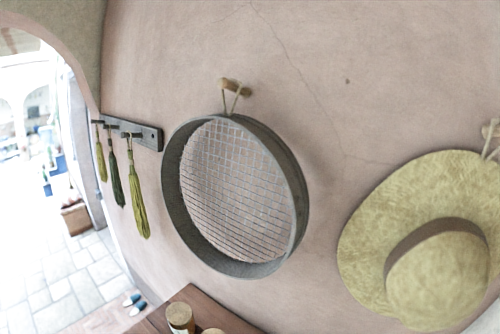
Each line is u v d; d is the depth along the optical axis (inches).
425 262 6.45
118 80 25.65
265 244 16.94
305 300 16.14
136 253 44.12
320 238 13.70
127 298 59.27
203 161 18.48
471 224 5.91
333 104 10.79
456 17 4.62
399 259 8.30
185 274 29.11
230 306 24.39
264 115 13.62
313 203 13.33
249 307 21.75
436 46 6.16
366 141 10.27
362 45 8.69
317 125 11.73
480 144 5.96
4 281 35.24
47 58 136.61
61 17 18.59
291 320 18.13
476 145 6.16
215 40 14.01
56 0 15.87
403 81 8.04
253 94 13.63
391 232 9.56
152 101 21.03
